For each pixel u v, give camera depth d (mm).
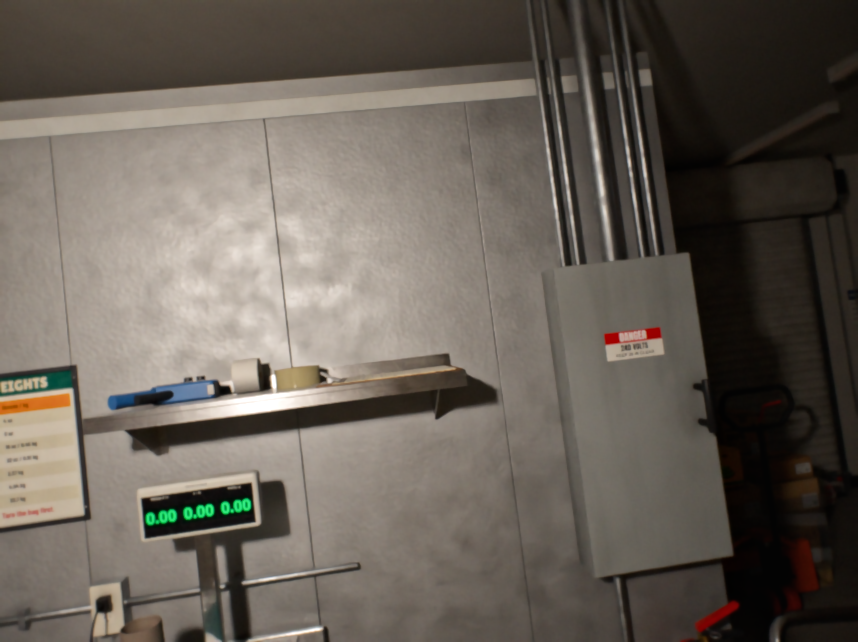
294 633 1442
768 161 4960
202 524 1284
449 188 1580
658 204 1629
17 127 1491
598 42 2458
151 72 2258
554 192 1552
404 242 1560
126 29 1960
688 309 1505
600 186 1541
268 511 1488
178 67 2245
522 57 2509
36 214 1482
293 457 1502
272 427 1502
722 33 2516
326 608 1487
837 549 3795
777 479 3369
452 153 1586
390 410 1530
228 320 1508
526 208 1595
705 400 1440
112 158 1506
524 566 1539
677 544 1466
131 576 1451
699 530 1473
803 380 4873
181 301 1500
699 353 1501
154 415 1239
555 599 1539
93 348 1475
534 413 1563
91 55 2090
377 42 2239
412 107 1584
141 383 1480
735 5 2294
